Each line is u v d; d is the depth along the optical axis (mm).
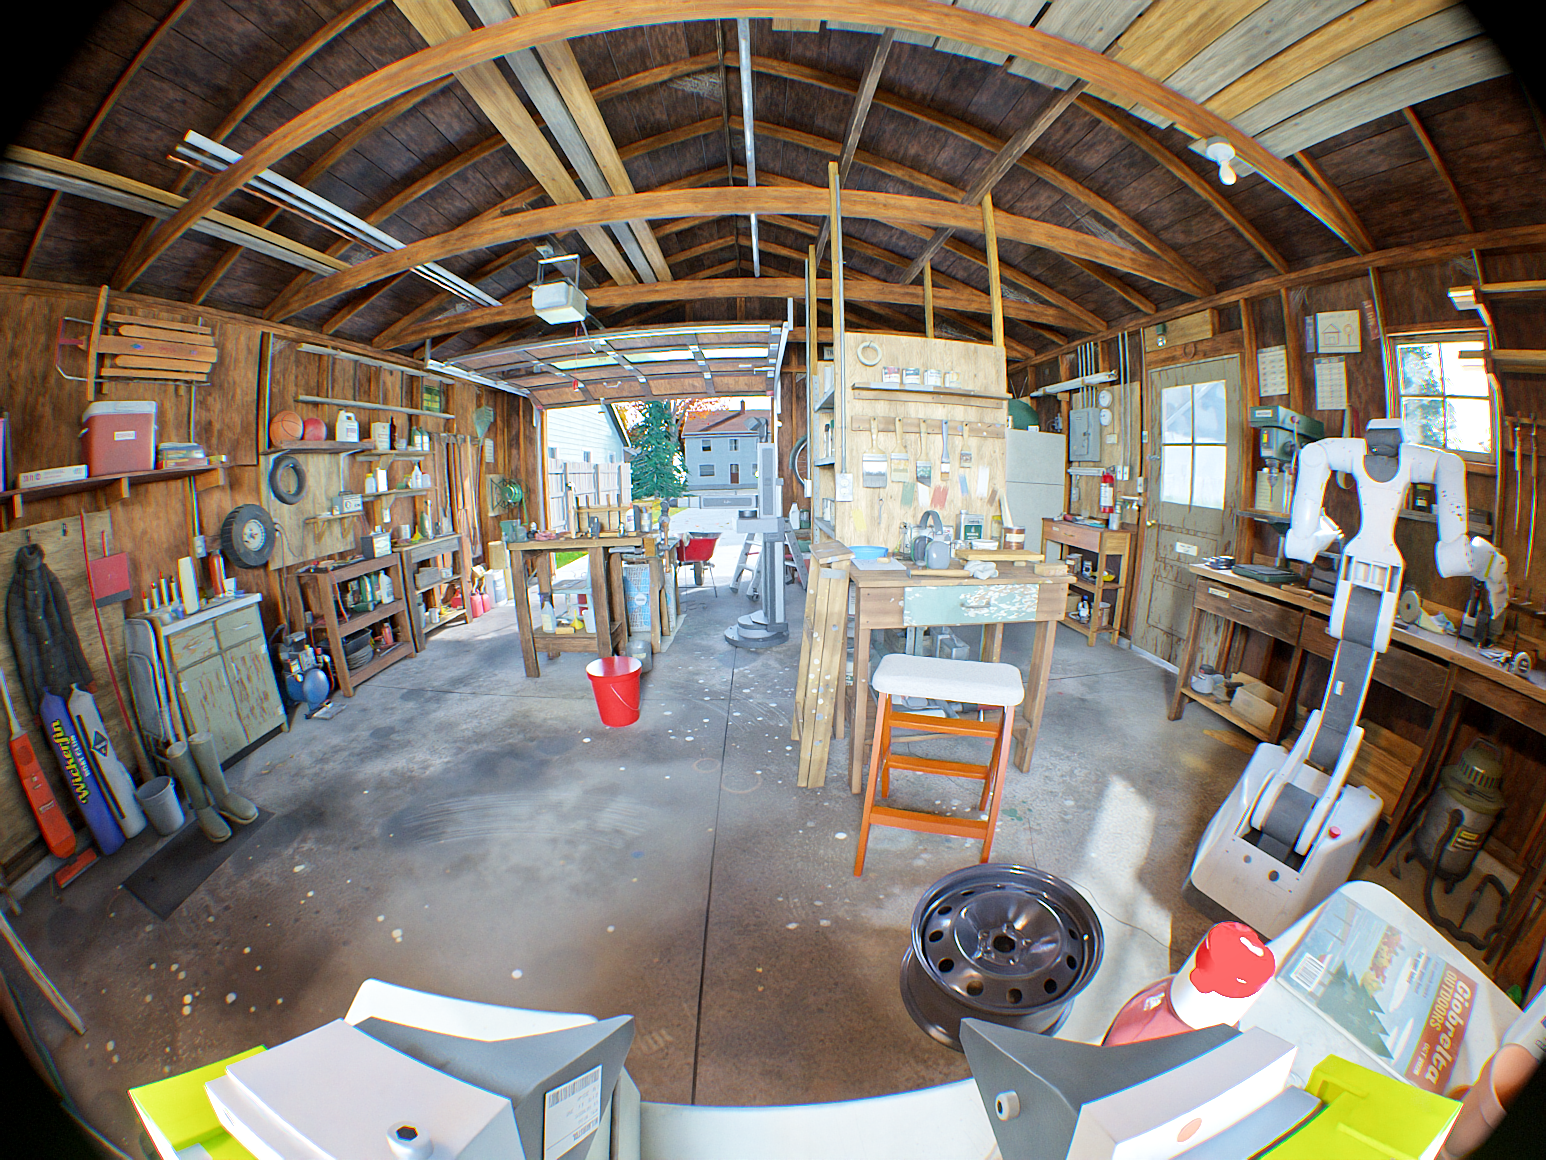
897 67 1505
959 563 1858
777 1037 825
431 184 1658
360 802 1438
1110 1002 766
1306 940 238
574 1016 211
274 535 1940
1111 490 3229
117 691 764
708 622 4060
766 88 1888
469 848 1348
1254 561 1963
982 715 1813
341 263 1667
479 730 2157
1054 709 2368
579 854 1414
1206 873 920
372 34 627
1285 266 1385
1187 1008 128
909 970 958
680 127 2198
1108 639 3376
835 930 1154
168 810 810
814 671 1760
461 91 1214
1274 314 1590
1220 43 448
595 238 2233
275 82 484
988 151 1917
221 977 460
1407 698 978
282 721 1731
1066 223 2243
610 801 1720
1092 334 3378
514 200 2231
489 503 5010
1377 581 703
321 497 2458
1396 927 171
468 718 2266
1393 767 758
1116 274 2483
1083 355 3394
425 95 1072
